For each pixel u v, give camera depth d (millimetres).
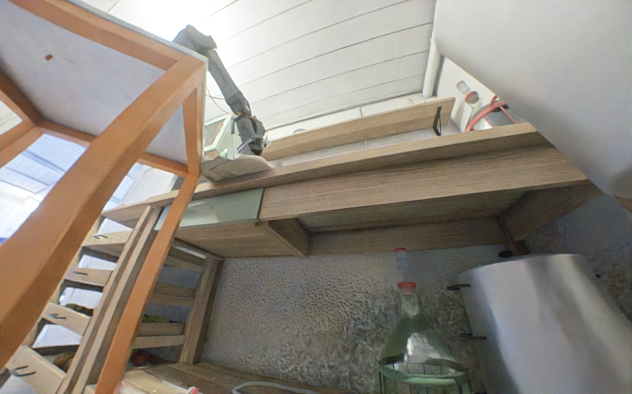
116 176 155
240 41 1026
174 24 839
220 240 689
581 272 275
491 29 145
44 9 178
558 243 481
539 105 121
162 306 993
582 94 92
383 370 358
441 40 228
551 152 335
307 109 1415
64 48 232
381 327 640
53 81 273
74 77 271
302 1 863
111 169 146
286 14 912
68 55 240
